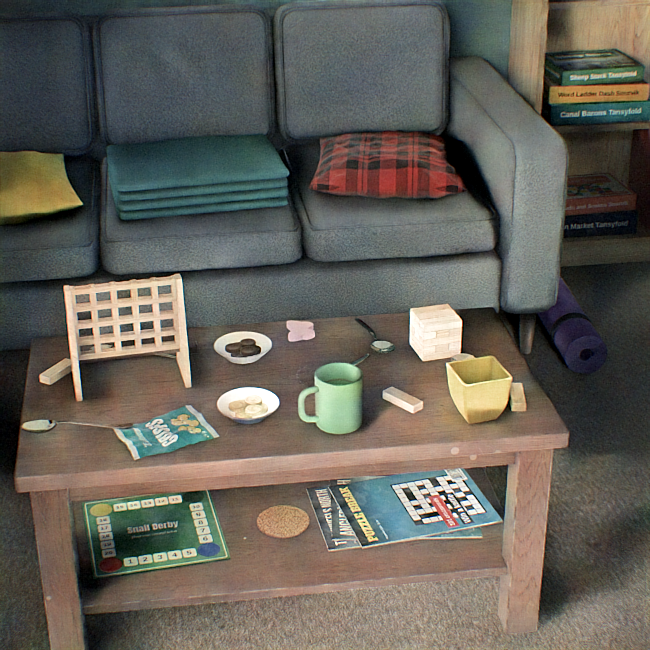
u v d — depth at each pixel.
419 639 2.367
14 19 3.368
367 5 3.477
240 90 3.464
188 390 2.311
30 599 2.477
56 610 2.210
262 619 2.421
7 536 2.663
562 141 3.093
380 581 2.305
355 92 3.506
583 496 2.780
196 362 2.406
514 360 2.404
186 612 2.441
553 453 2.937
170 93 3.440
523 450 2.175
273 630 2.393
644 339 3.443
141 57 3.404
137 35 3.389
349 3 3.469
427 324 2.373
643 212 3.941
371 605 2.456
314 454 2.120
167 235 3.026
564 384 3.226
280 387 2.318
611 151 4.007
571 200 3.799
